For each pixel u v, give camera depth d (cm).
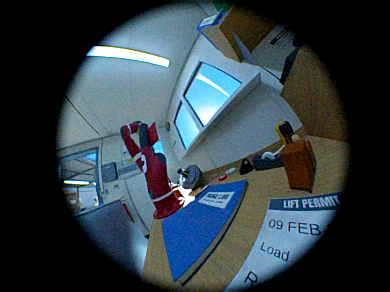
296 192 5.3
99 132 50.9
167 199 25.4
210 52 31.0
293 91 8.8
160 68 50.9
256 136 33.8
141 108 88.1
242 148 42.5
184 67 60.8
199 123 68.6
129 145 34.9
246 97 31.1
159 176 29.2
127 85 42.9
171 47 31.9
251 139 36.6
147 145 34.1
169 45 28.9
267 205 8.1
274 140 26.3
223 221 9.1
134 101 68.7
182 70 65.6
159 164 33.0
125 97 53.3
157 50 28.7
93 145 45.0
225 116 45.9
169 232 8.9
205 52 33.7
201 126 67.9
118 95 43.4
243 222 7.9
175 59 48.3
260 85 22.5
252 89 25.9
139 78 46.4
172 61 49.3
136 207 62.4
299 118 13.2
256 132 33.3
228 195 17.9
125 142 33.4
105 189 40.1
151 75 52.9
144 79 51.9
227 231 7.5
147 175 26.9
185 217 14.4
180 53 42.9
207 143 66.4
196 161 89.1
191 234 7.8
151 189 24.4
